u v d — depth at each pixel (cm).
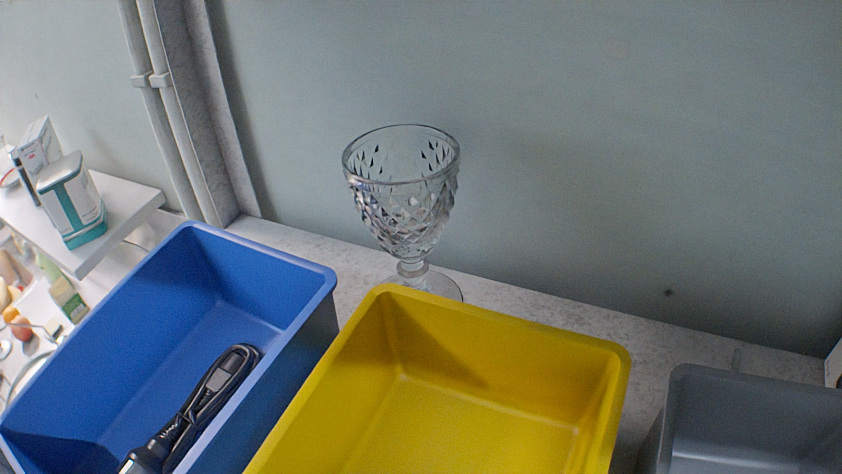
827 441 24.3
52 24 54.2
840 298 32.5
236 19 41.5
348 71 40.8
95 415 32.4
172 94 47.5
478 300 45.2
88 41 52.9
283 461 25.1
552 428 34.2
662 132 32.7
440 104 39.4
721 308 39.8
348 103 43.1
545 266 46.0
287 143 49.6
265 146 51.4
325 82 42.5
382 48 38.0
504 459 32.6
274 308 41.4
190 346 41.7
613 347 28.2
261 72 44.7
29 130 56.2
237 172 53.4
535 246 44.9
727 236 35.2
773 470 27.7
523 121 37.3
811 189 28.9
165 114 51.8
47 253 57.3
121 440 33.3
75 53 56.1
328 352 29.3
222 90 45.9
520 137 38.3
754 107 27.9
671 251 38.7
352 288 47.2
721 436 28.4
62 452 28.8
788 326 37.2
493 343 32.0
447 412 36.1
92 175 73.7
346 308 45.3
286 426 25.3
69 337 30.1
